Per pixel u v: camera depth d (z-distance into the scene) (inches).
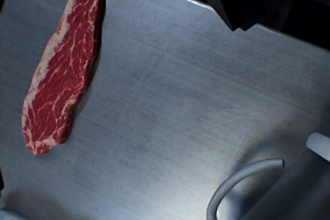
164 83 13.64
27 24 14.75
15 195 15.09
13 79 14.95
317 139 10.79
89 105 14.29
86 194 14.43
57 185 14.68
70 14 13.93
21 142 14.96
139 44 13.80
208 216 12.09
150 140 13.82
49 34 14.56
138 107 13.88
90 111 14.29
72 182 14.54
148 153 13.85
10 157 15.08
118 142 14.08
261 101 12.93
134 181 14.00
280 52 12.75
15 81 14.93
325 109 12.50
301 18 49.38
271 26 50.22
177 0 13.45
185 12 13.40
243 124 13.08
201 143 13.42
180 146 13.58
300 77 12.63
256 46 12.91
